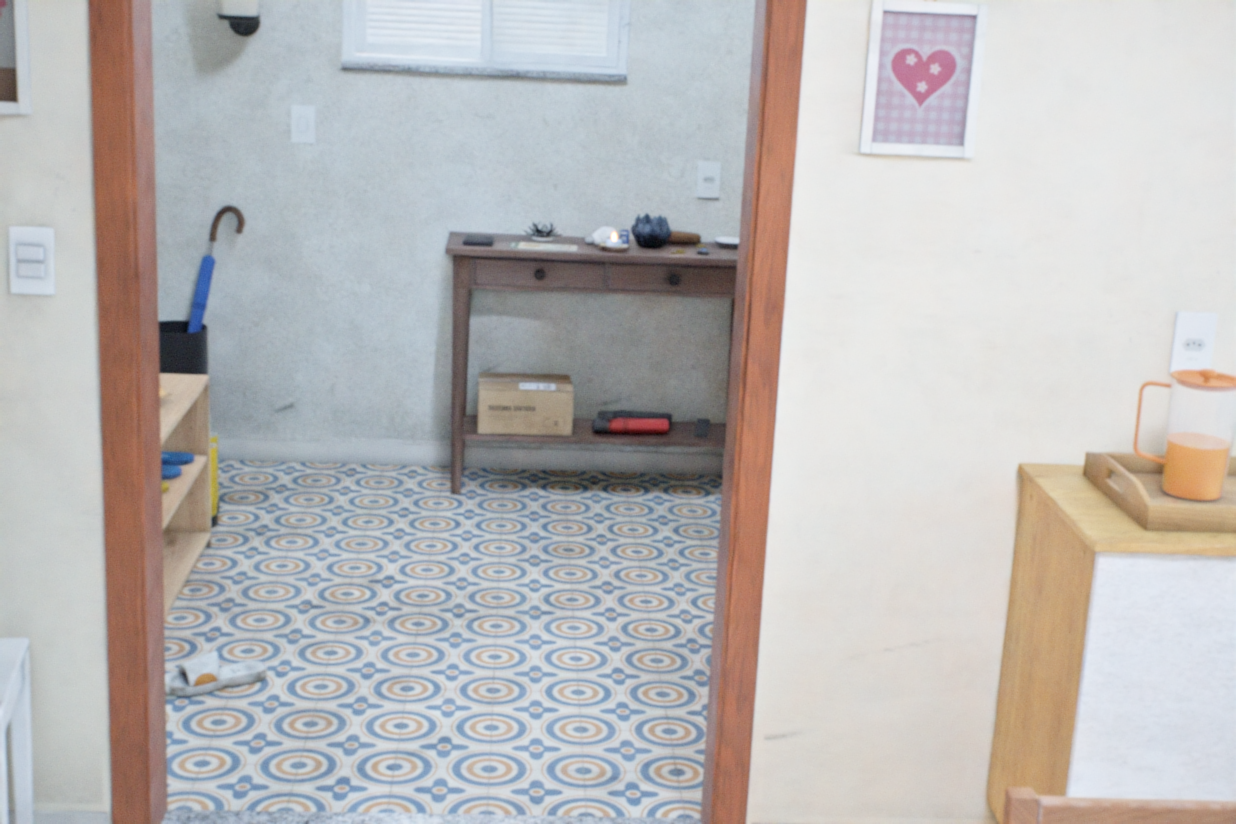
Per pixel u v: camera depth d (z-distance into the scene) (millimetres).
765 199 2983
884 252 3033
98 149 2896
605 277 5299
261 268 5530
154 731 3232
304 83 5389
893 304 3058
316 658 4142
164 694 3314
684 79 5454
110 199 2918
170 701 3869
